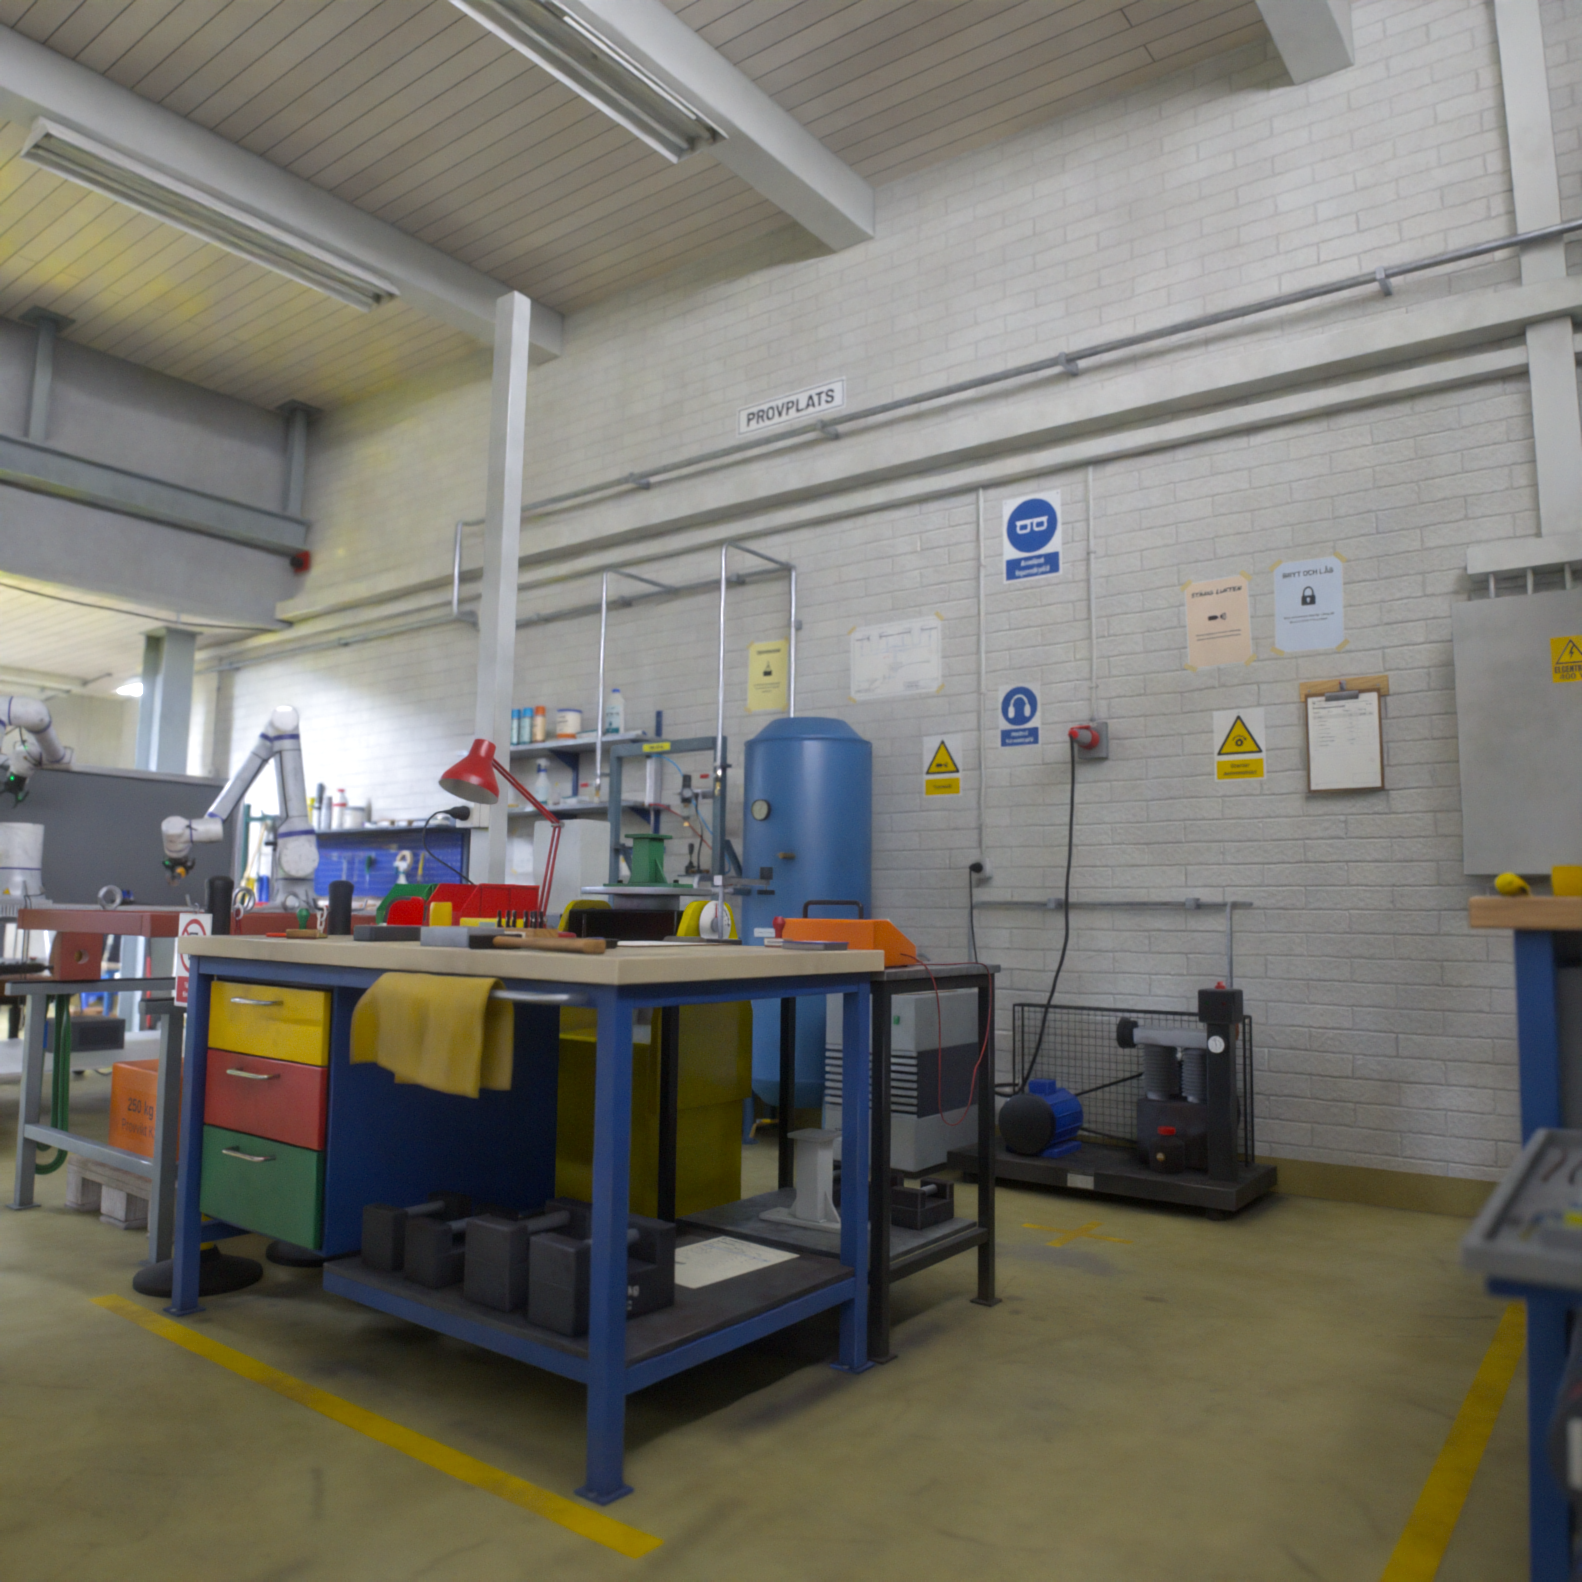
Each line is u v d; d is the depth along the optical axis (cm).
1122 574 436.7
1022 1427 204.0
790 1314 214.3
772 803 452.5
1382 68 397.4
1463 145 379.9
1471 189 377.3
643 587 582.0
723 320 568.4
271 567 759.4
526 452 645.4
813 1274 227.0
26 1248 295.4
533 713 620.5
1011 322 474.7
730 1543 164.4
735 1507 174.8
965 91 457.8
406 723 684.8
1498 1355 236.3
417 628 687.7
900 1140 400.9
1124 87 453.1
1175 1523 170.5
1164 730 421.6
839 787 452.1
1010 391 472.0
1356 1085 372.9
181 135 472.4
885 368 509.2
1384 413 387.5
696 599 560.5
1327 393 392.3
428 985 199.1
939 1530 168.7
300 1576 152.7
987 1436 200.4
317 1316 253.7
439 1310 206.3
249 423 752.1
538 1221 214.2
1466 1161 352.4
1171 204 438.9
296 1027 238.8
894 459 486.0
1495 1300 271.5
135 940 765.7
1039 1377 226.8
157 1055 501.2
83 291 612.9
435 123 480.2
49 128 429.9
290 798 522.8
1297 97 414.1
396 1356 232.1
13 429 640.2
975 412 480.6
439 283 572.8
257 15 418.6
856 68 446.1
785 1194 297.5
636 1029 320.3
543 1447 193.7
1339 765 381.9
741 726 536.6
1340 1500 176.8
